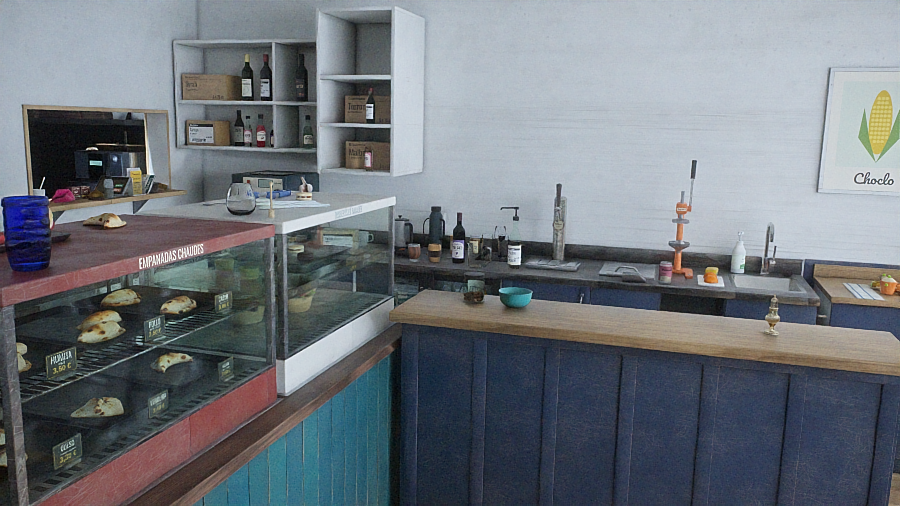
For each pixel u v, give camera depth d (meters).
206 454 1.841
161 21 4.802
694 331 2.507
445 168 4.775
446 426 2.812
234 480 1.868
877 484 2.372
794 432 2.424
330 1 4.837
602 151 4.458
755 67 4.133
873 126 3.990
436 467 2.852
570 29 4.404
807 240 4.189
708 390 2.488
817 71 4.043
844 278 4.141
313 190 4.918
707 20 4.170
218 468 1.768
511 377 2.701
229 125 5.072
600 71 4.389
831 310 3.712
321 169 4.474
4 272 1.389
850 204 4.094
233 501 1.870
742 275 4.169
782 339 2.434
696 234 4.367
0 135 3.726
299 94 4.685
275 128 4.757
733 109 4.201
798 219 4.187
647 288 3.870
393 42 4.198
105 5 4.333
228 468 1.801
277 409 2.137
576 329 2.500
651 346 2.419
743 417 2.472
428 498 2.884
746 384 2.453
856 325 3.686
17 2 3.766
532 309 2.760
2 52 3.703
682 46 4.231
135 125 5.595
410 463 2.877
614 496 2.646
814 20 4.009
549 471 2.707
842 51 3.991
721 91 4.205
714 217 4.322
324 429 2.348
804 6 4.013
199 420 1.840
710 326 2.576
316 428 2.291
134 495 1.627
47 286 1.358
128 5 4.510
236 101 4.813
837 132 4.047
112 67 4.420
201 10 5.136
